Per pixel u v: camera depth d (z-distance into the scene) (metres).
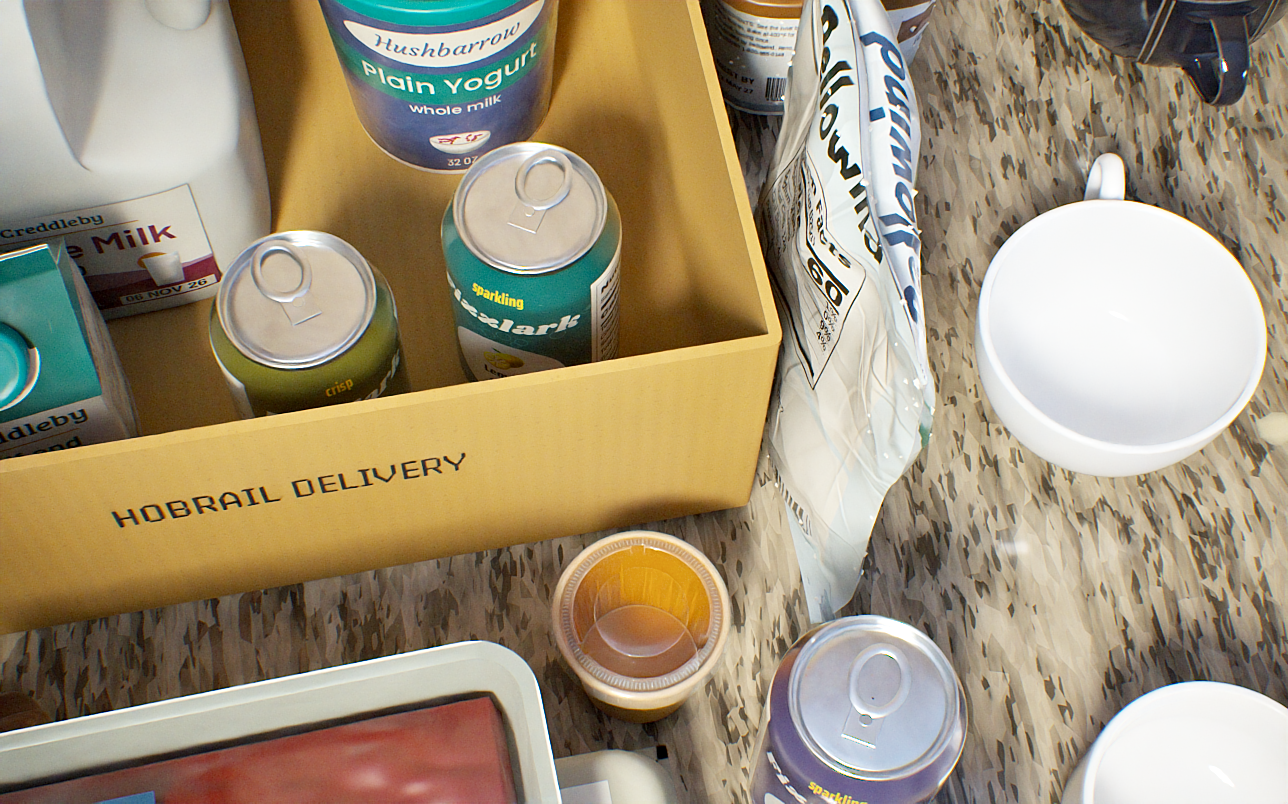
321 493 0.696
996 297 0.791
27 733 0.628
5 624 0.748
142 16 0.753
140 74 0.740
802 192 0.675
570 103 0.871
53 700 0.753
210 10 0.765
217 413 0.802
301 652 0.763
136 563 0.720
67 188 0.722
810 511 0.762
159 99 0.738
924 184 0.863
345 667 0.640
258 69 0.875
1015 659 0.770
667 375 0.664
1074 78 0.889
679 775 0.747
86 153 0.714
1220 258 0.775
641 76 0.873
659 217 0.848
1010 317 0.808
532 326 0.720
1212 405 0.783
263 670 0.760
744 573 0.782
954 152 0.871
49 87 0.677
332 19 0.771
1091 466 0.753
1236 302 0.776
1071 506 0.799
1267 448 0.813
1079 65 0.893
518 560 0.782
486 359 0.757
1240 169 0.871
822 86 0.642
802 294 0.697
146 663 0.760
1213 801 0.741
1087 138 0.876
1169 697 0.708
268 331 0.686
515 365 0.751
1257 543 0.794
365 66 0.785
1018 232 0.774
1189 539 0.794
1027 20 0.903
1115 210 0.783
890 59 0.634
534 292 0.703
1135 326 0.820
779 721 0.642
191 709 0.633
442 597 0.775
